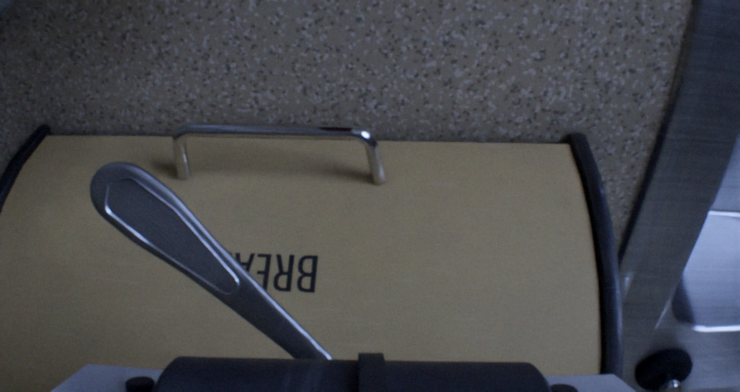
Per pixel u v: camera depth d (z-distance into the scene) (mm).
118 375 115
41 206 320
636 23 302
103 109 364
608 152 351
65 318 293
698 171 350
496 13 306
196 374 85
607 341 267
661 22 300
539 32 311
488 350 273
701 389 486
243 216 308
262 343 282
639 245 388
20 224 315
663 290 414
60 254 304
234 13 319
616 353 264
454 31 314
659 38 305
